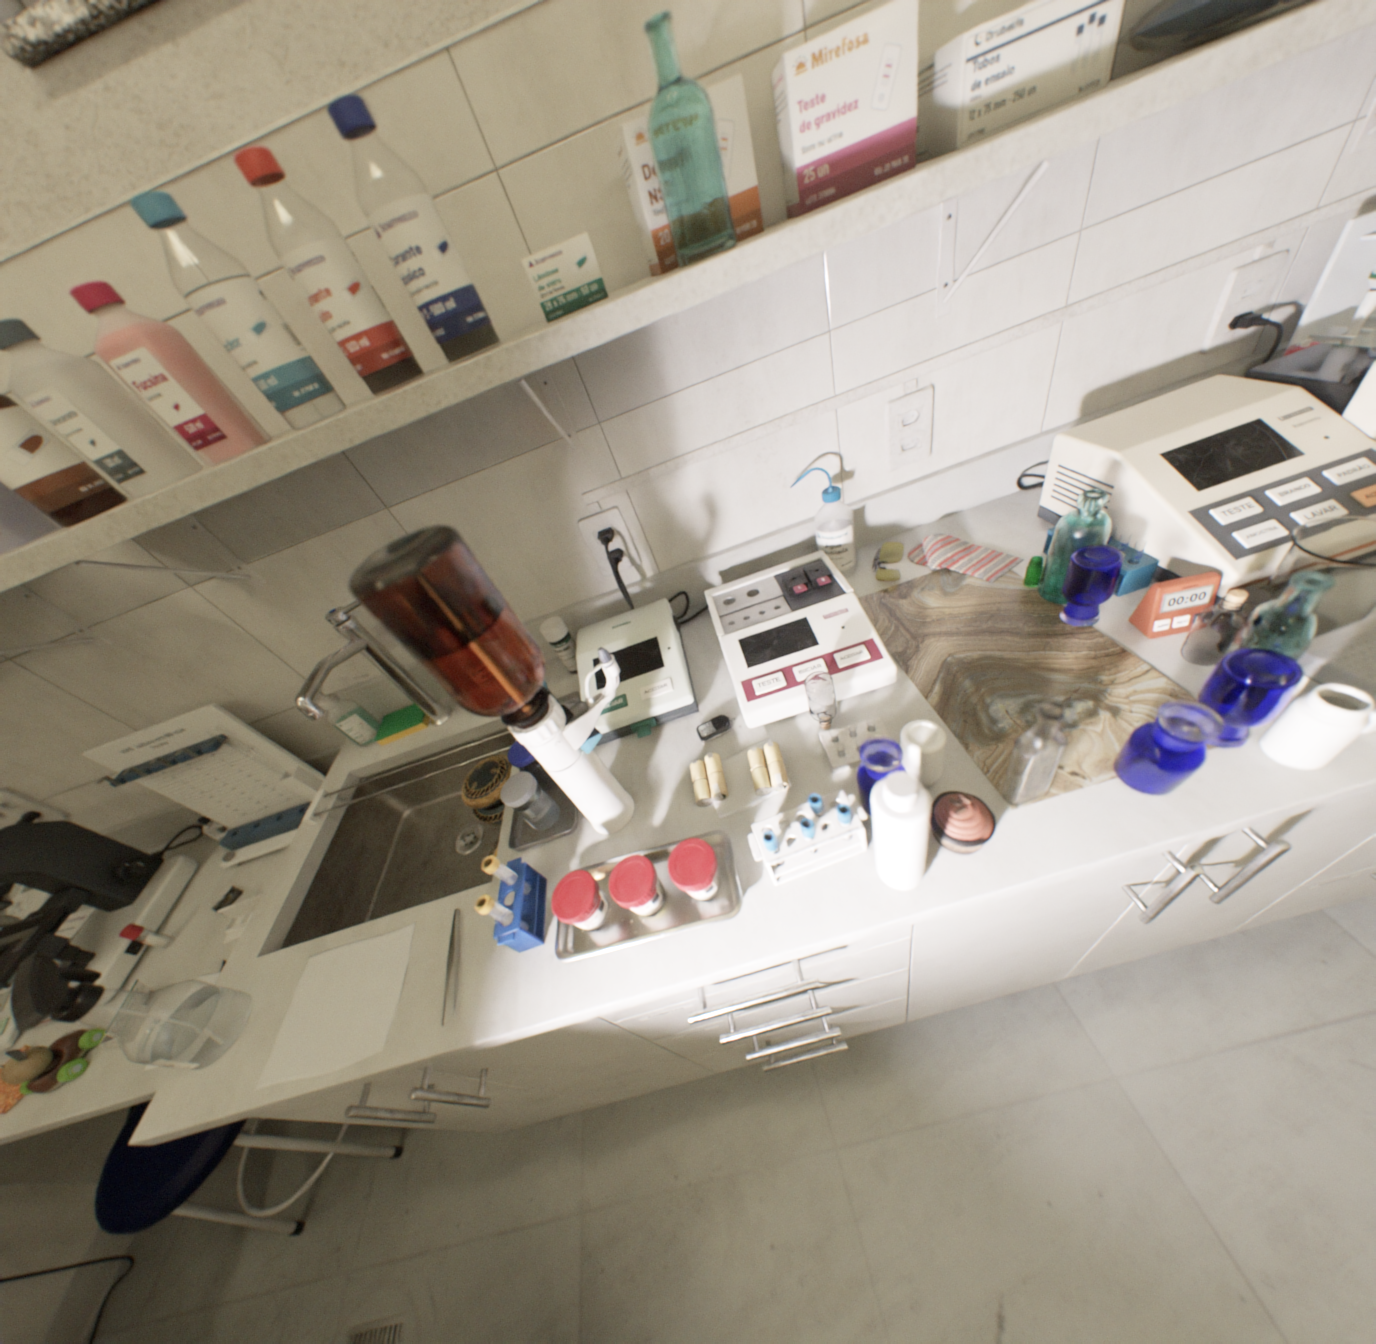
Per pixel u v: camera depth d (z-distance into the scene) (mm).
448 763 999
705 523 909
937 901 488
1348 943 979
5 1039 892
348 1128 1297
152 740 904
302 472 744
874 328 743
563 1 500
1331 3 421
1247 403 661
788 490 893
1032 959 833
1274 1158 826
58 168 518
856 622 729
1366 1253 741
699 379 749
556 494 829
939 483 913
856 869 534
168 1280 1178
